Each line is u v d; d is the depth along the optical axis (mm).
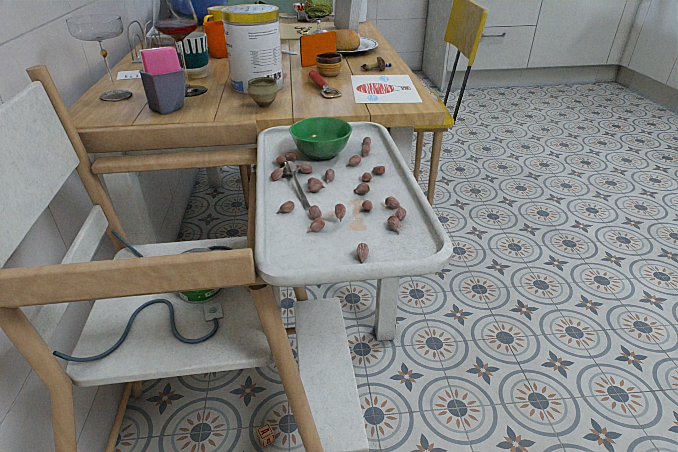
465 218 1991
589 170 2349
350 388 883
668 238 1860
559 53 3314
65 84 1045
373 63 1206
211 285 521
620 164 2401
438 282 1647
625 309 1532
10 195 586
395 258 550
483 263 1735
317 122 807
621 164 2401
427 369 1335
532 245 1827
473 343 1414
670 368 1335
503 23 3158
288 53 1357
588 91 3368
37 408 865
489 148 2577
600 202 2092
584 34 3256
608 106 3108
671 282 1641
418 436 1165
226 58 1325
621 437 1162
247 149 838
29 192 626
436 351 1389
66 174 730
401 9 3579
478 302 1562
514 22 3161
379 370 1333
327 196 672
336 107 987
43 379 607
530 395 1262
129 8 1499
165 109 952
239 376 1319
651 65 3103
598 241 1847
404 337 1435
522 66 3341
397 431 1176
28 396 840
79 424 1015
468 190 2191
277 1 1964
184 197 2048
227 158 812
